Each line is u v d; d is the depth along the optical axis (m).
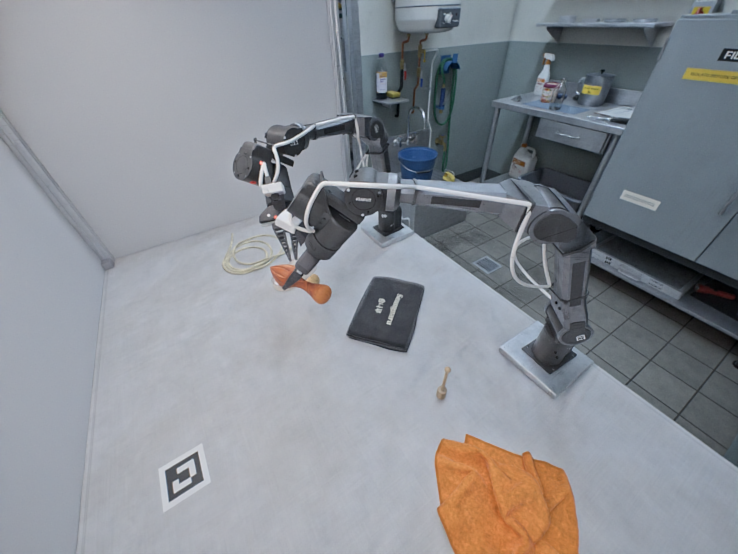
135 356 0.743
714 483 0.498
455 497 0.483
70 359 0.650
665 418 0.582
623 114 1.781
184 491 0.522
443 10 1.603
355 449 0.564
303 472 0.538
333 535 0.470
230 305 0.865
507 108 2.117
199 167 1.050
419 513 0.487
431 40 2.092
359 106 2.082
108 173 0.923
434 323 0.786
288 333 0.780
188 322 0.822
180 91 0.909
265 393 0.656
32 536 0.410
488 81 2.563
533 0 2.187
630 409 0.598
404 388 0.653
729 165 1.205
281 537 0.470
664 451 0.539
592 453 0.542
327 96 1.153
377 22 1.844
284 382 0.675
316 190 0.423
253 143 0.544
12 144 0.762
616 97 1.974
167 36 0.829
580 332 0.563
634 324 1.672
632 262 1.773
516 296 1.872
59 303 0.696
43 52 0.726
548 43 2.210
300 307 0.849
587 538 0.454
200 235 1.159
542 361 0.661
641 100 1.364
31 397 0.509
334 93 1.161
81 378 0.658
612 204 1.626
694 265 1.439
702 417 1.280
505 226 2.480
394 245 1.059
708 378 1.412
